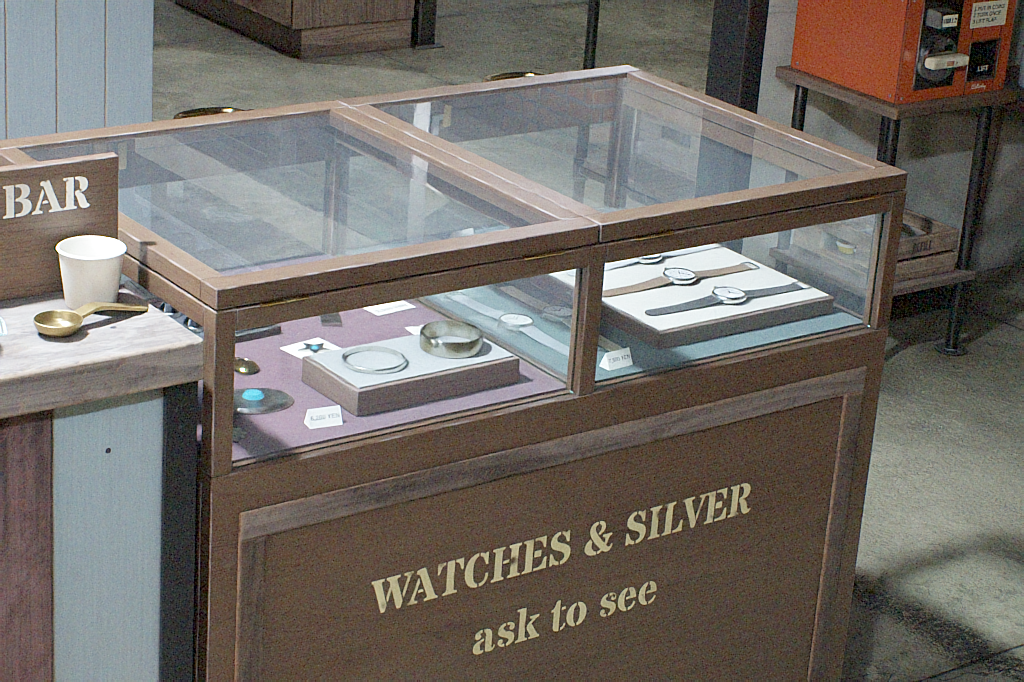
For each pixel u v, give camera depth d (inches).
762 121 107.06
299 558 87.38
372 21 265.50
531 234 89.22
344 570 88.93
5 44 149.24
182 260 83.67
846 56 176.84
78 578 81.76
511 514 93.29
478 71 261.96
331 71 257.46
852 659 137.79
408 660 92.54
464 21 284.36
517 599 95.11
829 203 98.67
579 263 90.98
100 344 79.41
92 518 81.27
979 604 145.73
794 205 97.29
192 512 83.52
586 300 91.89
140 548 82.95
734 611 103.62
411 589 91.36
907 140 196.19
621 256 92.22
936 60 171.97
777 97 185.17
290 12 258.63
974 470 165.52
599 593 97.94
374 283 85.34
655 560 99.36
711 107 109.31
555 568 95.84
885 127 189.47
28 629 81.06
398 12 267.27
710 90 185.12
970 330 192.91
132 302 83.42
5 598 80.05
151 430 81.54
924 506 159.10
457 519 91.60
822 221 98.60
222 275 82.52
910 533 154.86
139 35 154.78
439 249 86.80
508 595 94.72
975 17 175.43
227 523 84.77
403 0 267.13
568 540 95.72
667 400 96.53
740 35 181.19
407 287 86.17
